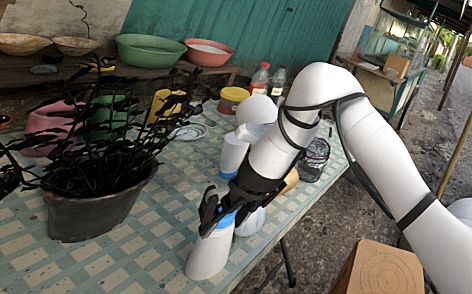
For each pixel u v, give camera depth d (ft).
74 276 0.825
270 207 1.592
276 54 9.240
